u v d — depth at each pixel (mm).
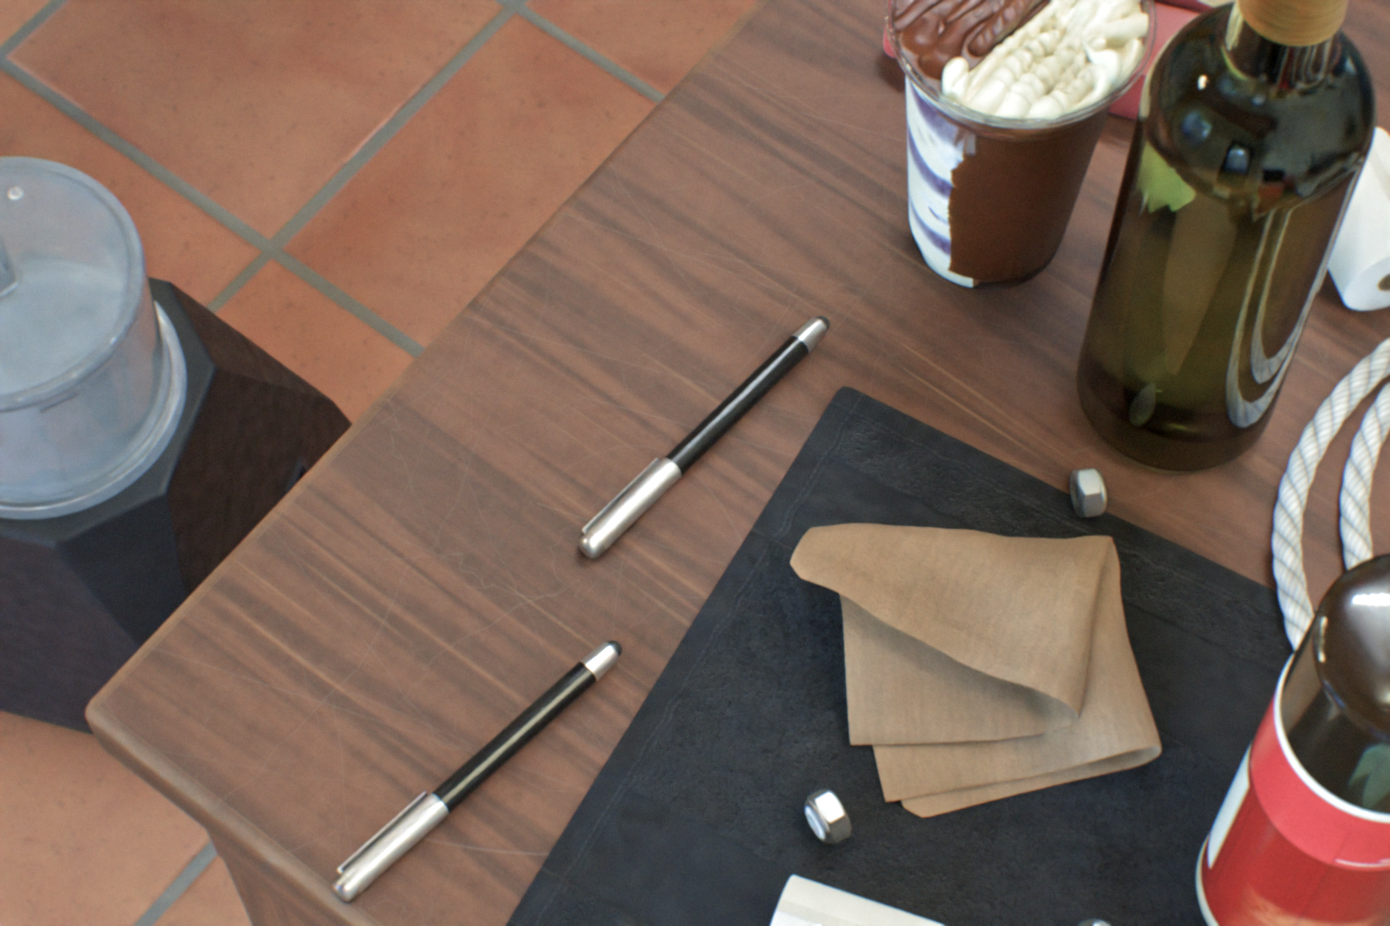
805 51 1129
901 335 1065
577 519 1028
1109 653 978
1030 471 1037
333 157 2214
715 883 957
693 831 966
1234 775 976
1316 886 865
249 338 2136
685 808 970
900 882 957
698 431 1035
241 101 2240
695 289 1075
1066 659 962
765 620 1004
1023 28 967
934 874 959
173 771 982
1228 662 996
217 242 2177
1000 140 971
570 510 1030
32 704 1947
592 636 1006
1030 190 1003
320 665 1001
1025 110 949
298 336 2136
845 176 1100
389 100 2240
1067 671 960
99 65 2257
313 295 2154
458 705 993
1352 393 1042
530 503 1031
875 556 979
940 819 968
